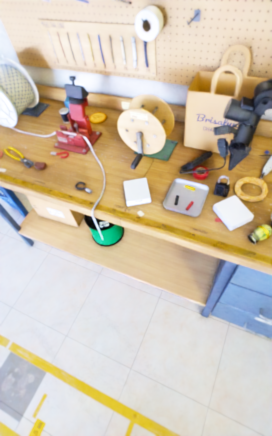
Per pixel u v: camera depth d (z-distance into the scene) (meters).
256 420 1.249
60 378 1.436
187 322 1.541
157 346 1.483
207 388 1.343
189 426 1.262
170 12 0.898
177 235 0.872
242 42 0.880
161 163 1.075
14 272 1.849
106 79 1.243
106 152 1.149
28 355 1.521
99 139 1.206
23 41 1.241
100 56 1.132
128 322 1.576
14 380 1.453
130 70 1.127
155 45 1.004
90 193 1.020
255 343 1.440
